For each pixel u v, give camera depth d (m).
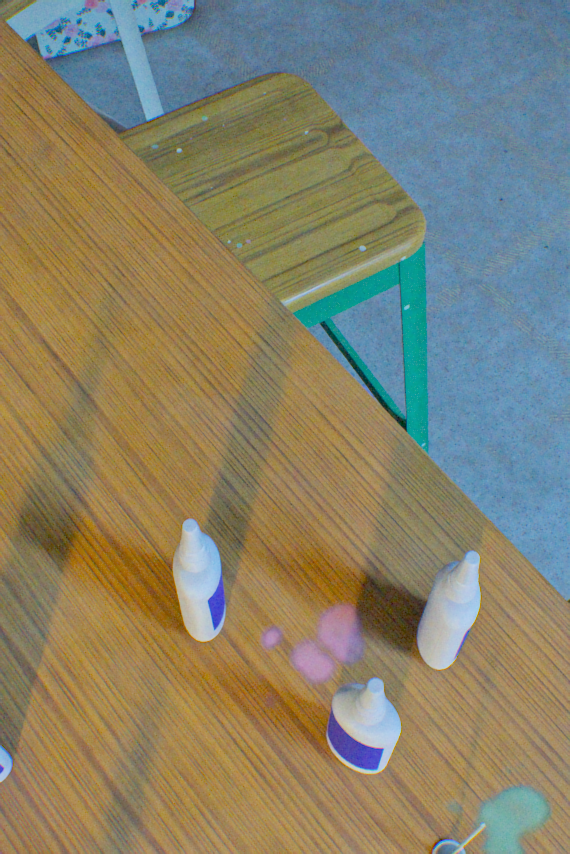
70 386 0.724
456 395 1.804
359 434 0.707
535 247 1.966
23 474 0.690
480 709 0.616
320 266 1.105
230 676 0.625
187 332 0.747
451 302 1.901
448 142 2.098
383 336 1.863
